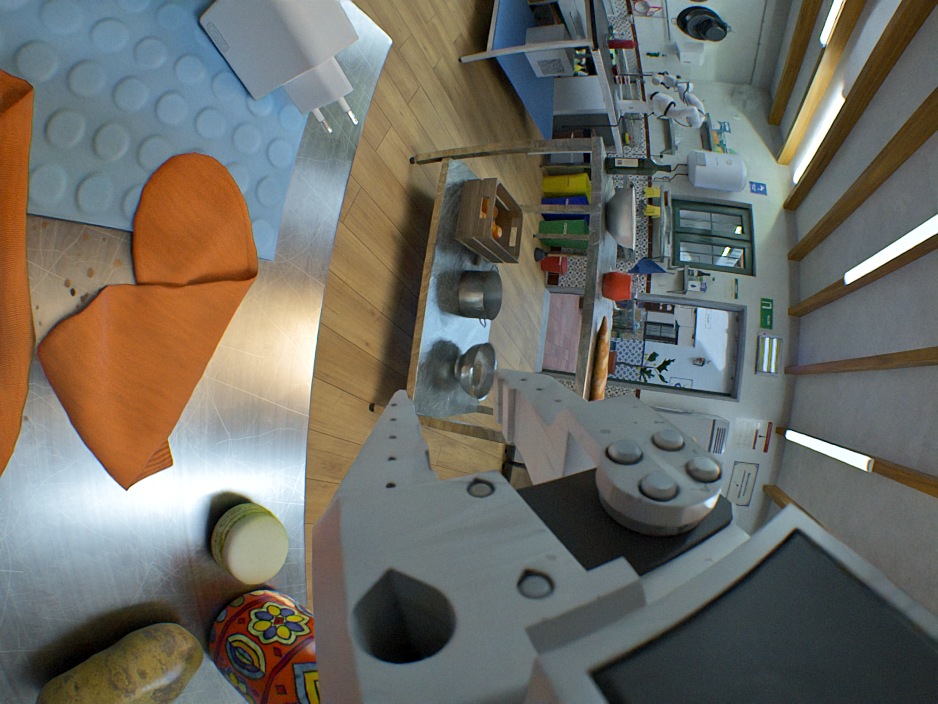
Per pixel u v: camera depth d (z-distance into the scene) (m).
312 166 0.197
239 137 0.144
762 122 2.800
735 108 2.901
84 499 0.095
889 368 1.177
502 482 0.060
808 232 2.204
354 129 0.220
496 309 1.923
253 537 0.162
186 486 0.148
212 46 0.110
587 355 1.249
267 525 0.171
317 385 1.347
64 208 0.076
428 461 0.084
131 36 0.072
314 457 1.359
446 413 1.811
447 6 1.615
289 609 0.173
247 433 0.184
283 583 0.206
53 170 0.067
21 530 0.063
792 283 2.751
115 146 0.089
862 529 1.142
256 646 0.138
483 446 2.880
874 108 0.972
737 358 3.145
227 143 0.140
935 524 0.595
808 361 2.450
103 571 0.097
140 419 0.118
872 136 1.086
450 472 2.426
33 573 0.063
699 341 7.765
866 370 1.448
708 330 7.677
